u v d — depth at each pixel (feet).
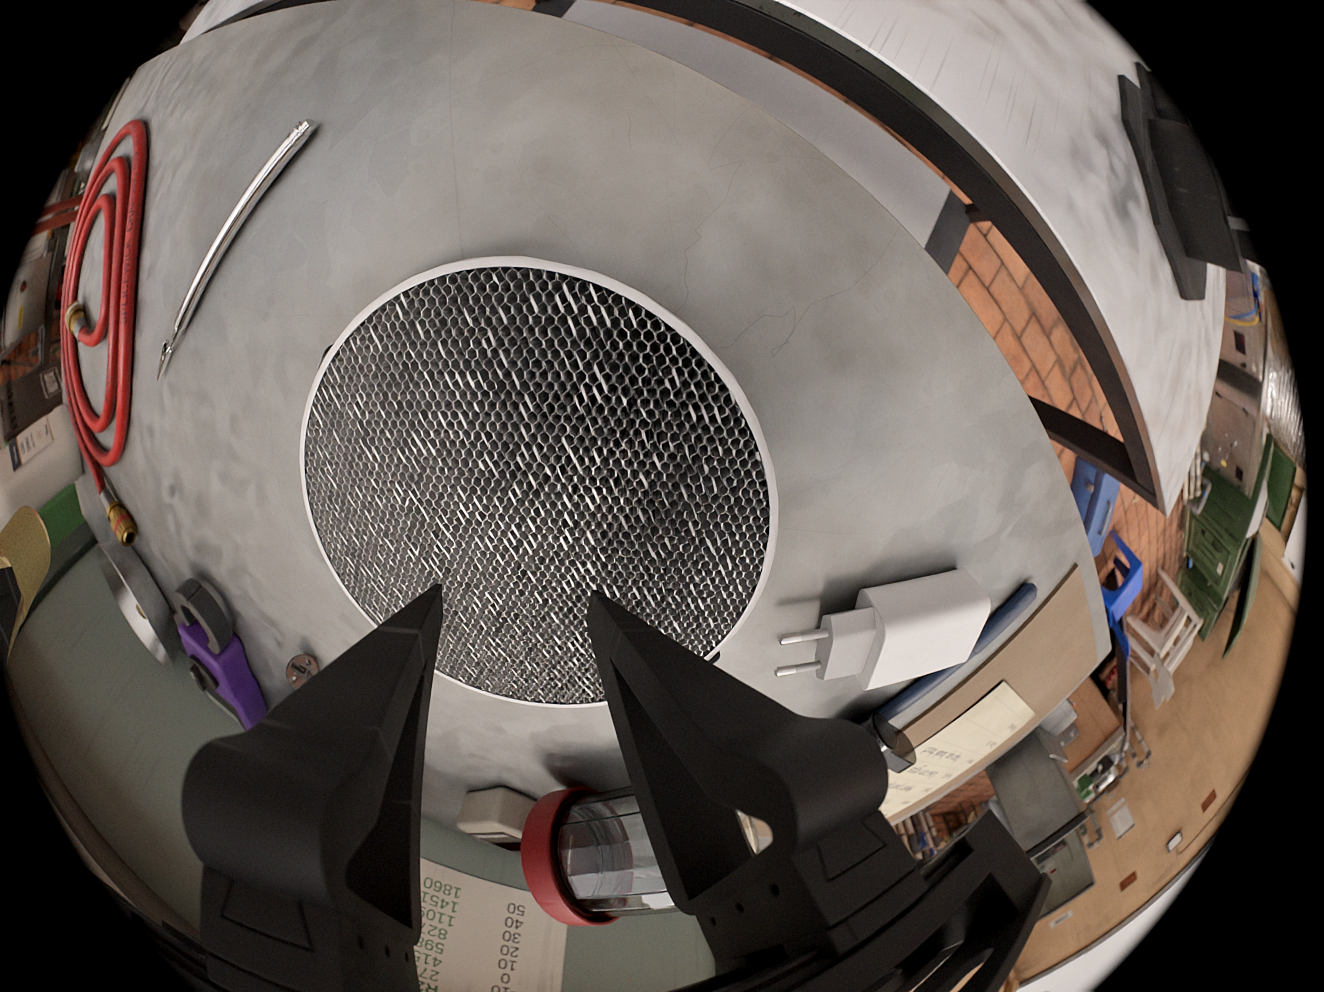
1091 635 0.558
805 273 0.316
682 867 0.192
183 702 0.665
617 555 0.395
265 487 0.428
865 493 0.413
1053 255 0.387
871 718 0.545
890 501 0.416
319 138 0.229
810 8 0.228
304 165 0.242
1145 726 4.413
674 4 0.310
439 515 0.386
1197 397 0.352
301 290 0.313
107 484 0.442
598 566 0.400
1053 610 0.501
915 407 0.366
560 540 0.389
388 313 0.296
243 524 0.461
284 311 0.322
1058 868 6.279
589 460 0.357
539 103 0.245
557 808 0.612
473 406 0.344
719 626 0.440
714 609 0.426
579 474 0.373
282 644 0.595
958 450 0.384
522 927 0.857
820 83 1.878
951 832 8.287
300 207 0.267
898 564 0.456
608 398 0.355
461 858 0.989
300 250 0.291
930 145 0.389
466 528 0.397
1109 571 4.053
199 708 0.709
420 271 0.317
